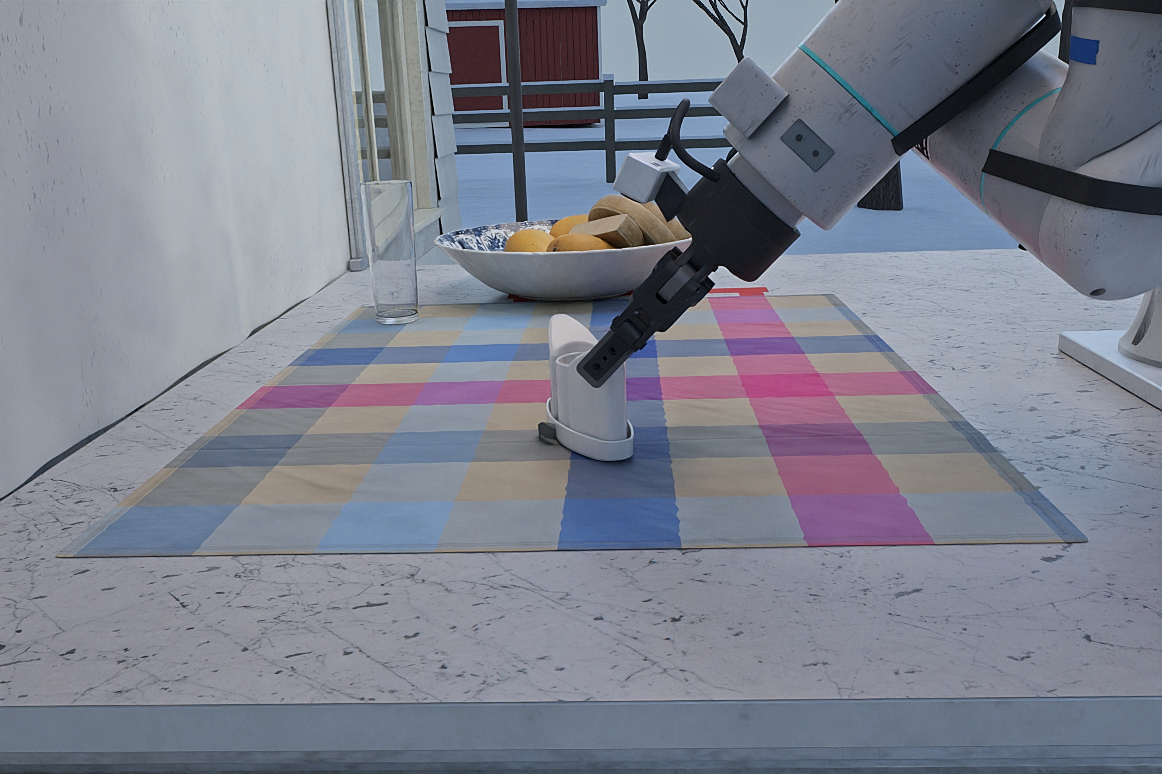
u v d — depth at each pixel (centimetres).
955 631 48.4
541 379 93.3
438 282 144.7
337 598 53.8
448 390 90.9
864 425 77.7
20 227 73.4
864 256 153.7
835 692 43.9
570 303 126.6
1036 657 46.0
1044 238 58.6
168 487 70.1
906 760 46.2
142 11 92.7
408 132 254.3
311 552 59.2
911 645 47.3
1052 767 45.9
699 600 52.2
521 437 77.7
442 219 275.8
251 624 51.4
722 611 51.0
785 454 72.2
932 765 46.2
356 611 52.3
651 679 45.3
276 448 77.0
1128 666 45.0
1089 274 57.4
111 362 85.1
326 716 44.6
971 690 43.7
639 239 128.5
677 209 68.2
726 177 65.6
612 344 67.8
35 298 75.1
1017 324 108.0
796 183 62.9
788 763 46.5
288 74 130.5
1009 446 72.4
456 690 45.0
